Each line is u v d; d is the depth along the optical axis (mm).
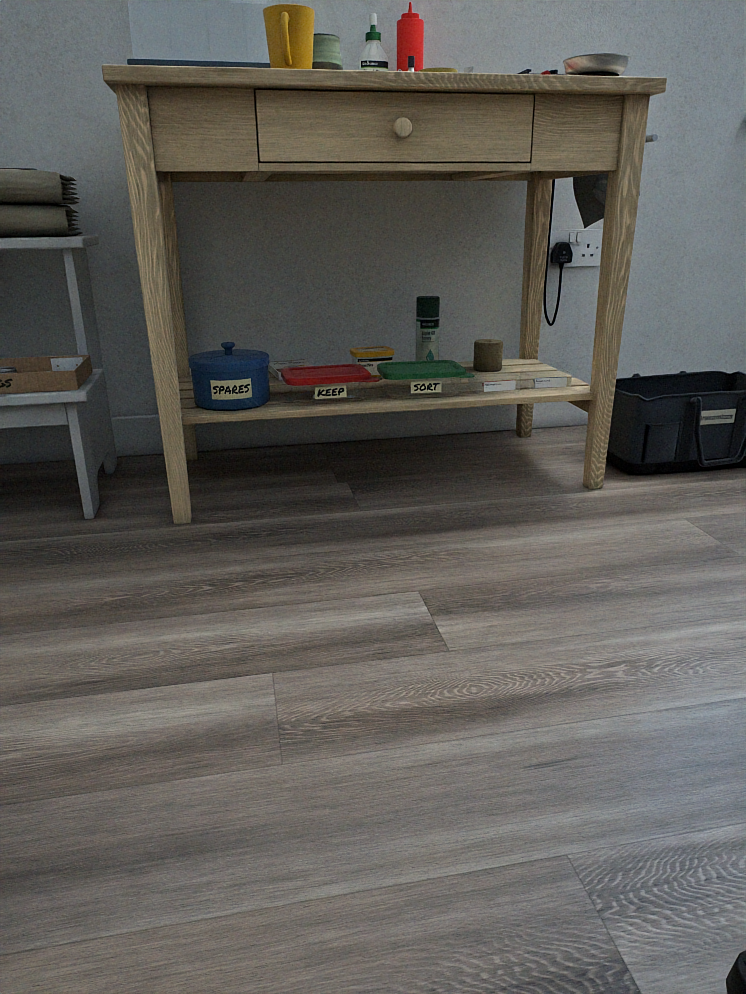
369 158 1196
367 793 719
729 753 766
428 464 1659
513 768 749
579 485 1520
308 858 647
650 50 1656
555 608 1050
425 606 1060
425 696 862
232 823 685
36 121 1477
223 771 750
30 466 1678
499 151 1231
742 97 1734
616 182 1287
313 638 983
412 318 1769
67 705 854
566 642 967
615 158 1274
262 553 1232
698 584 1113
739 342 1964
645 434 1527
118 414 1714
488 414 1879
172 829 680
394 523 1345
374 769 750
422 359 1614
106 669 921
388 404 1370
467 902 604
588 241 1776
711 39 1673
